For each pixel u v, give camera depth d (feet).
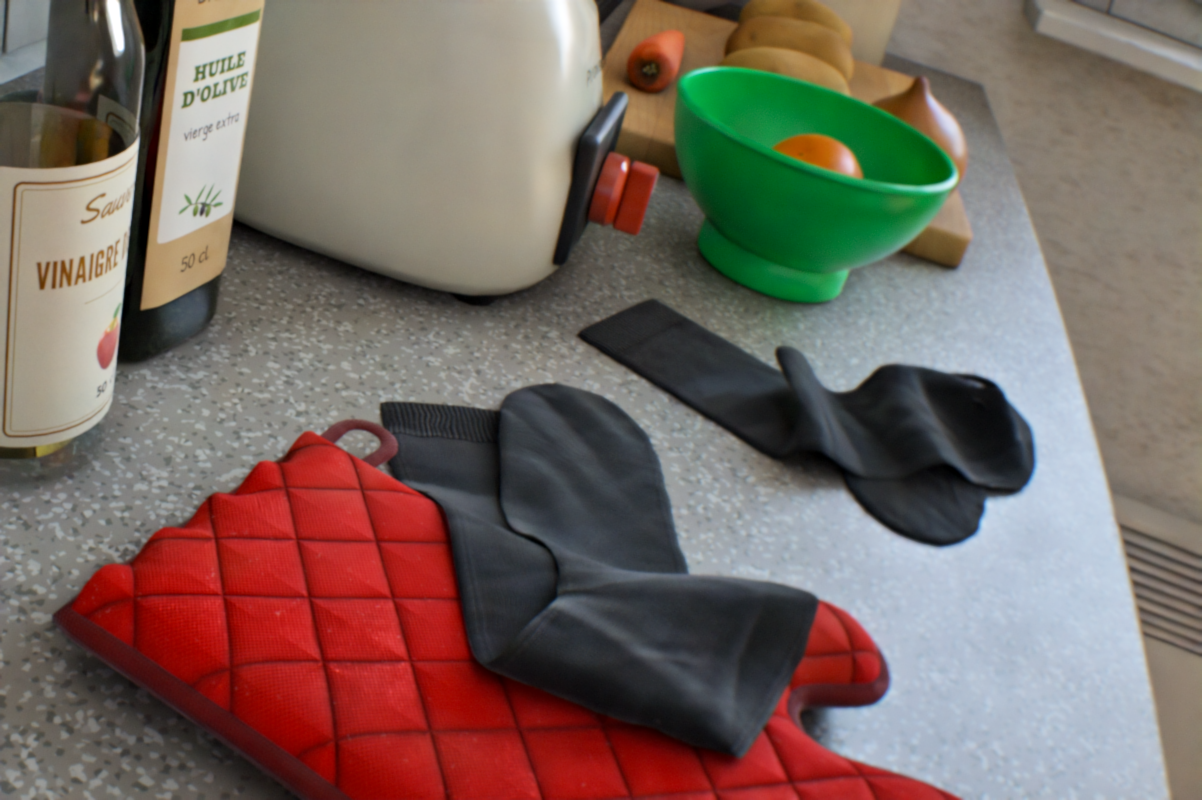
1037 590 1.287
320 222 1.737
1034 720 1.098
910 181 1.900
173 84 1.320
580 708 0.973
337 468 1.228
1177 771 3.526
